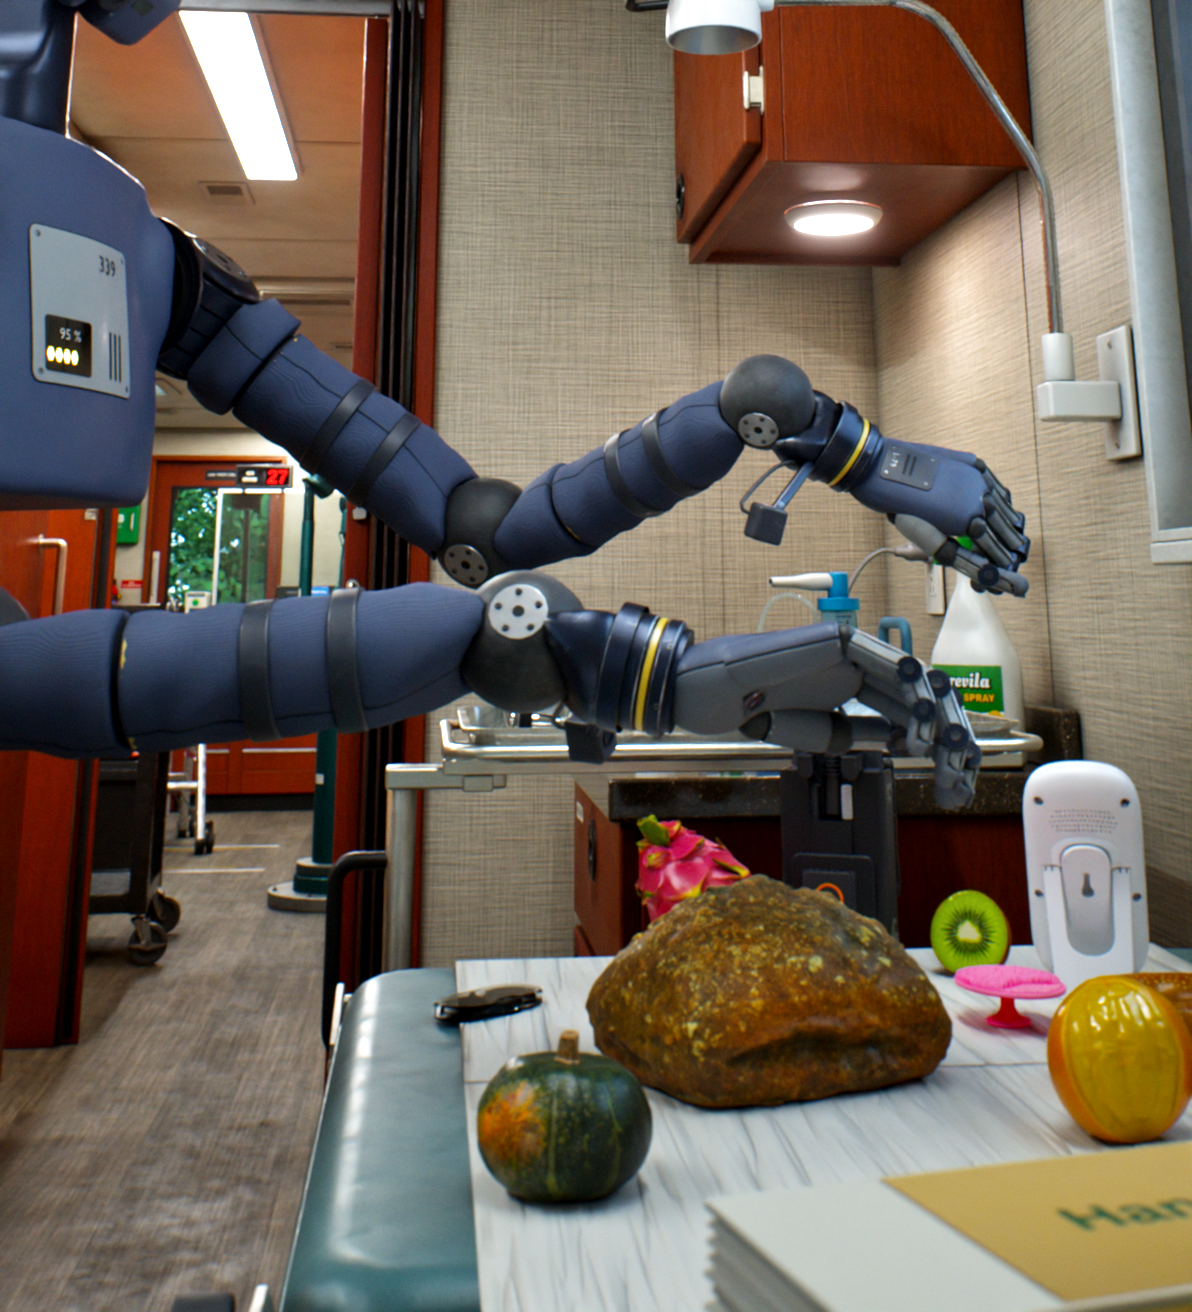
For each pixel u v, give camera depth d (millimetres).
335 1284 642
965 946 1126
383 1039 984
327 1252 664
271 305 1484
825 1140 781
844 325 2551
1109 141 1676
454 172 2552
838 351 2539
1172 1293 314
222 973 5102
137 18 1391
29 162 1243
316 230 5373
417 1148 783
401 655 888
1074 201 1765
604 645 886
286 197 4942
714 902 905
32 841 4364
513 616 896
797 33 1894
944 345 2202
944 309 2206
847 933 891
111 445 1264
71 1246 2915
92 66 3745
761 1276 339
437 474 1466
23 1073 4008
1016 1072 894
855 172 1949
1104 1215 353
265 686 882
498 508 1446
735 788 1656
